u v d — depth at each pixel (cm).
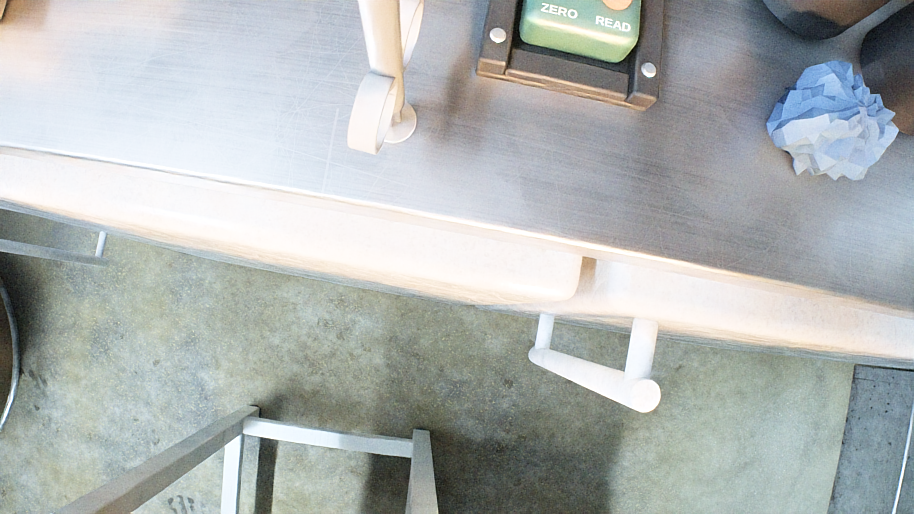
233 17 27.3
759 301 32.9
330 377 113.6
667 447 115.8
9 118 26.1
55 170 31.3
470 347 115.7
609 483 114.4
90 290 112.3
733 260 27.5
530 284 32.4
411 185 26.9
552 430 114.9
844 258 27.9
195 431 110.9
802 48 29.0
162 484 63.3
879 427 106.6
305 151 26.8
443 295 60.9
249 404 112.1
